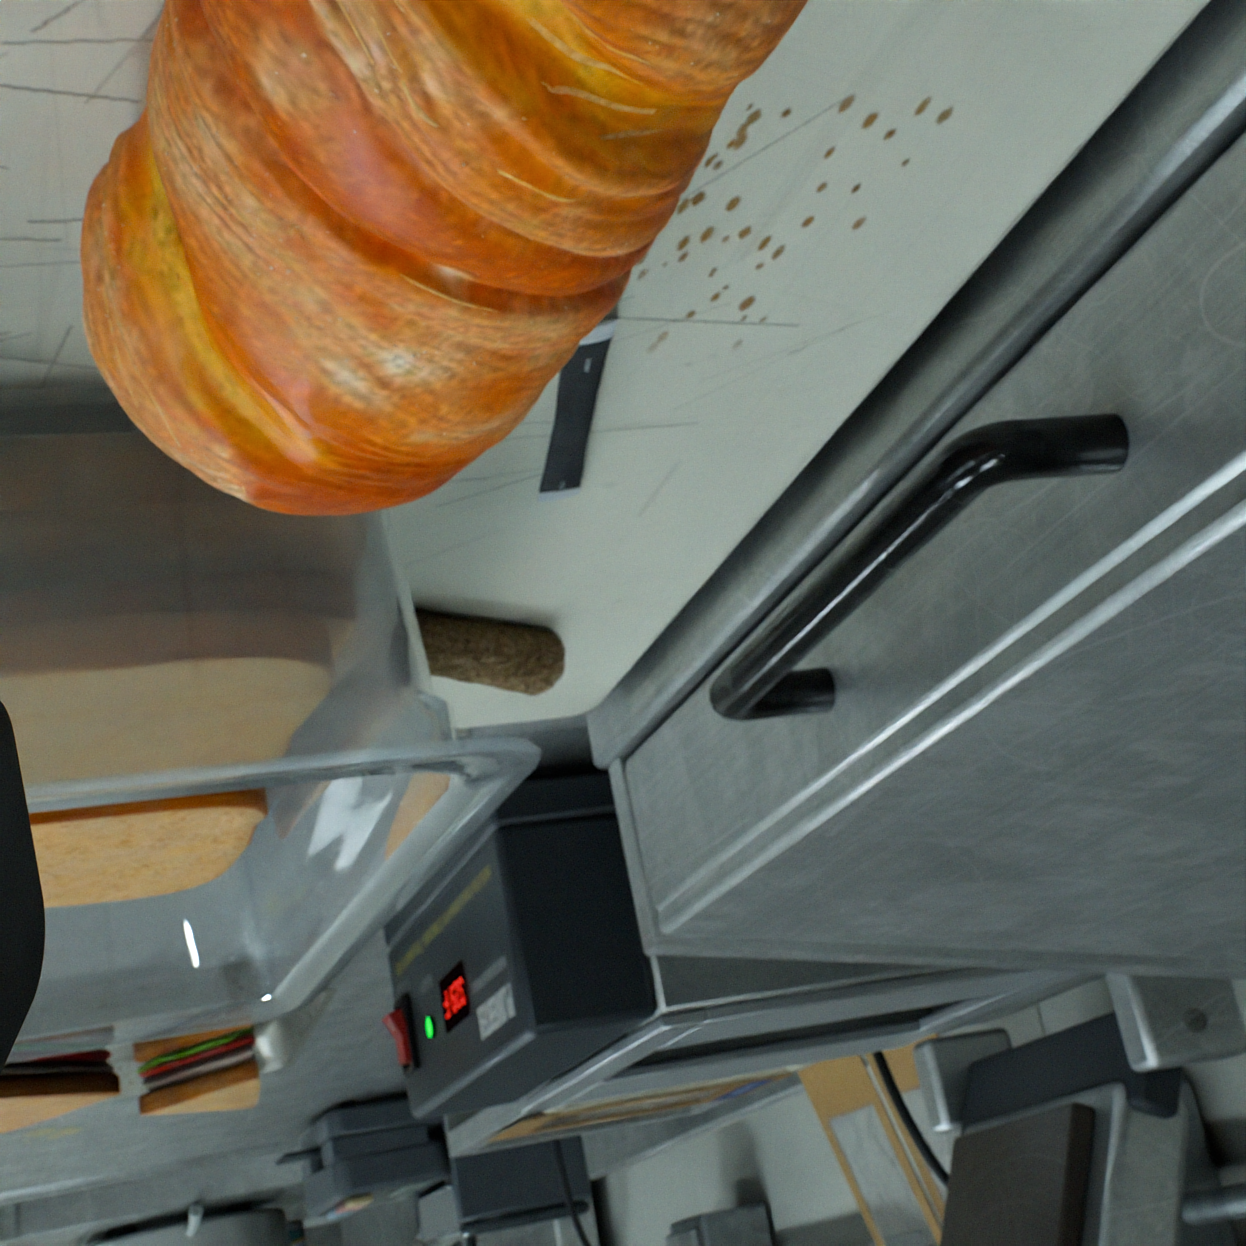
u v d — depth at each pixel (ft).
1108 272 1.593
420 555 2.056
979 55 1.387
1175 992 3.371
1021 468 1.557
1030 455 1.554
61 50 1.195
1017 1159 3.603
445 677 2.256
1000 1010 4.022
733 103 1.381
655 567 2.227
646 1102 5.218
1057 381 1.668
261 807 2.025
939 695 1.909
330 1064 5.929
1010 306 1.694
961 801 2.130
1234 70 1.405
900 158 1.494
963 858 2.351
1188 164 1.486
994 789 2.091
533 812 3.148
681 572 2.259
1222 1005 3.387
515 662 2.279
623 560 2.186
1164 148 1.483
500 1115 5.202
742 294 1.648
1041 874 2.428
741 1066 3.872
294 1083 6.155
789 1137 6.283
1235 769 2.044
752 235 1.559
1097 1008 4.576
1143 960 2.891
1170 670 1.765
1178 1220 3.368
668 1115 5.904
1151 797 2.131
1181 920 2.670
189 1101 4.676
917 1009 3.965
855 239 1.598
